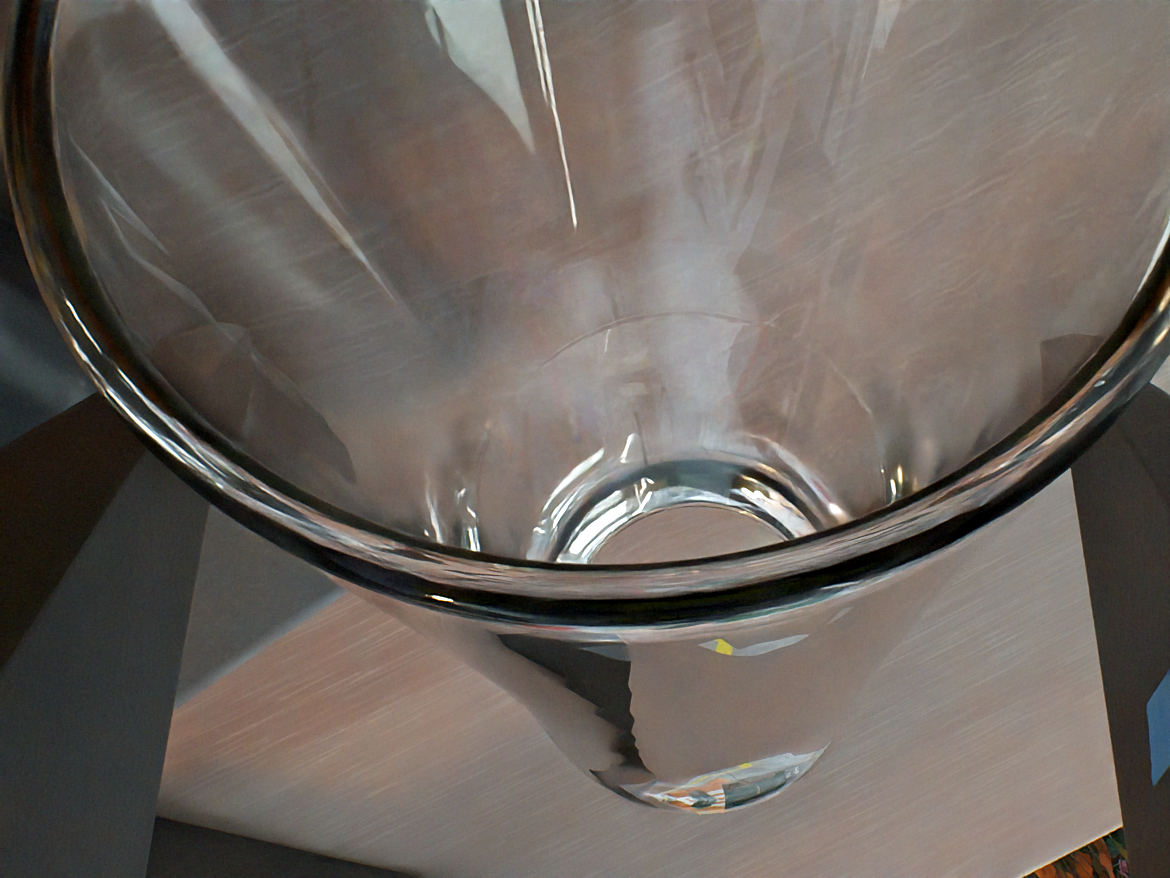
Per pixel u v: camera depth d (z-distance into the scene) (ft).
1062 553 1.139
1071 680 1.287
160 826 0.977
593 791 1.144
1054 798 1.445
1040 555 1.130
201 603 0.733
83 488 0.353
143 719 0.371
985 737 1.304
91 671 0.335
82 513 0.342
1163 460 0.382
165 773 0.954
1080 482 0.434
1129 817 0.382
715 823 1.244
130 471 0.361
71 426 0.382
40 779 0.305
